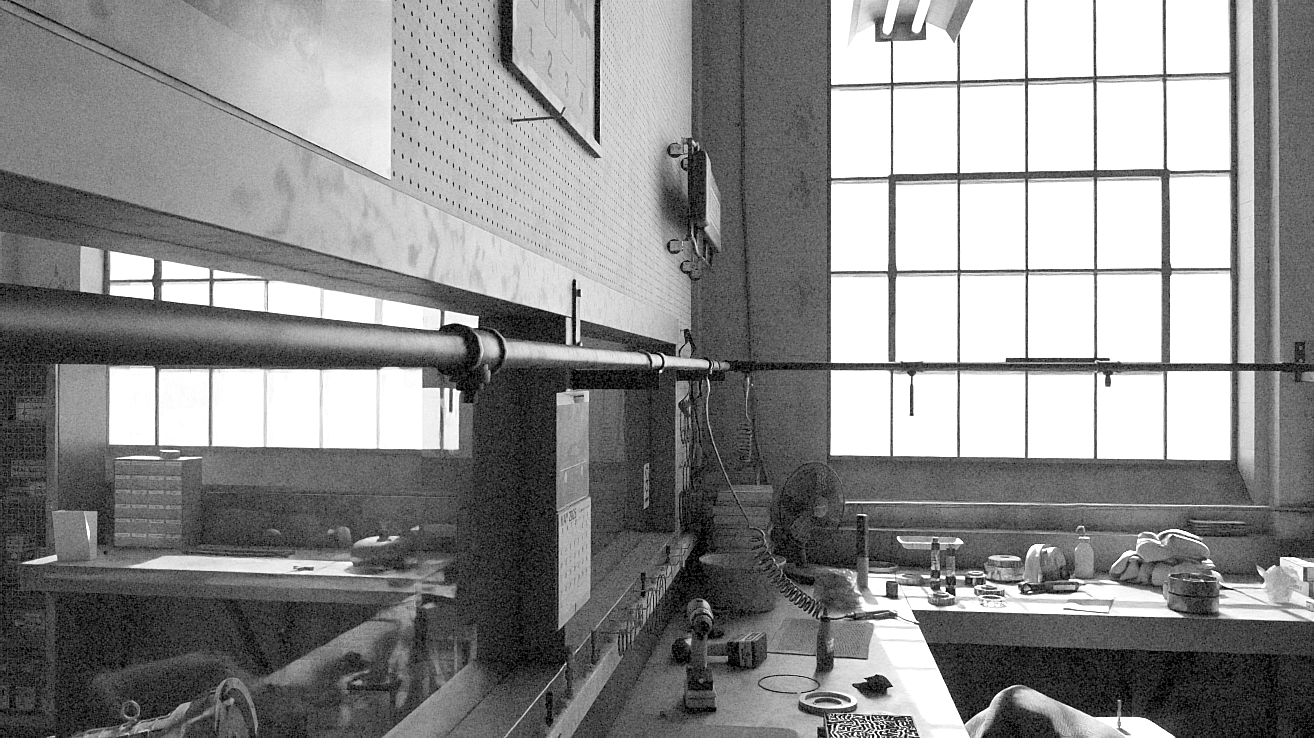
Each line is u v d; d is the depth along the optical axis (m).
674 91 3.748
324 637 5.029
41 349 0.413
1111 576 4.227
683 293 4.043
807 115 4.710
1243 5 4.531
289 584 4.366
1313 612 3.612
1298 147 4.317
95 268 5.342
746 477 4.291
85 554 4.626
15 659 5.216
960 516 4.604
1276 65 4.345
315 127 0.989
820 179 4.700
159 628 5.155
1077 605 3.721
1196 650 3.540
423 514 4.943
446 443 4.945
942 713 2.532
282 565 4.550
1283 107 4.326
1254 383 4.431
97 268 5.357
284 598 4.369
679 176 3.904
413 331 0.821
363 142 1.098
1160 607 3.700
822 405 4.694
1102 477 4.626
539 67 1.808
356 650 5.005
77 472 4.990
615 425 4.728
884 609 3.560
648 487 3.603
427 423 4.959
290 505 5.040
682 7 3.988
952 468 4.752
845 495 4.686
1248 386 4.490
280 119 0.922
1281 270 4.324
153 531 4.950
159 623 5.155
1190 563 4.010
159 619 5.155
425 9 1.282
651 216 3.191
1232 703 4.435
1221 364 3.998
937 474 4.732
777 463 4.721
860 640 3.225
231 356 0.555
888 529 4.548
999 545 4.462
